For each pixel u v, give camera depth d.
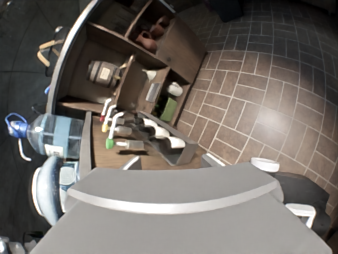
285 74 0.470
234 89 0.795
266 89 0.597
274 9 0.347
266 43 0.552
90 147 0.291
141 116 0.687
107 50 0.675
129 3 0.493
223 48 0.887
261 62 0.614
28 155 1.226
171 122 1.152
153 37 0.756
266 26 0.506
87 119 0.443
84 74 0.644
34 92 1.300
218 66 0.923
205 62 1.042
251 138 0.660
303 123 0.376
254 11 0.550
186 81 1.009
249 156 0.649
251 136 0.662
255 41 0.630
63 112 0.623
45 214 0.089
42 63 1.216
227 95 0.838
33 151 1.544
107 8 0.457
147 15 0.652
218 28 0.933
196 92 1.086
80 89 0.671
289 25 0.303
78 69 0.592
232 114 0.791
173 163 0.427
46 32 0.703
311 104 0.322
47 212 0.094
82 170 0.182
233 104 0.793
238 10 0.618
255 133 0.643
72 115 0.730
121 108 0.992
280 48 0.461
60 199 0.145
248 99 0.704
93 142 0.325
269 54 0.551
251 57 0.678
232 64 0.815
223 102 0.860
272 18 0.420
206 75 1.018
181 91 1.086
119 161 0.302
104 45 0.633
